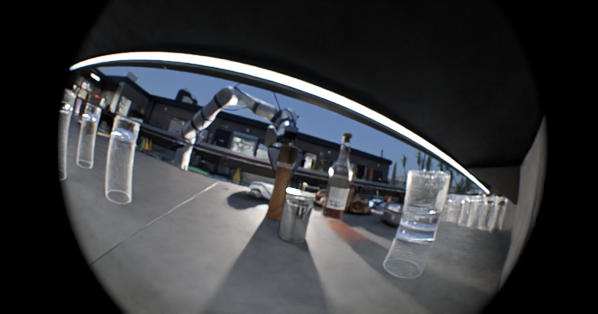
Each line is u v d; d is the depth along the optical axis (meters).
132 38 0.059
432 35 0.051
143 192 0.201
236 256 0.166
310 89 0.151
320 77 0.140
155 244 0.100
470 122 0.106
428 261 0.172
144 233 0.102
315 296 0.117
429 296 0.075
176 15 0.059
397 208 0.592
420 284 0.110
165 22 0.061
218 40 0.099
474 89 0.064
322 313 0.088
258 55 0.120
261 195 0.539
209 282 0.095
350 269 0.183
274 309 0.087
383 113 0.167
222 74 0.138
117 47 0.055
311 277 0.156
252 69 0.130
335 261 0.208
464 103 0.088
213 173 1.686
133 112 4.104
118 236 0.056
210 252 0.151
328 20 0.072
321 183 2.408
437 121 0.143
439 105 0.113
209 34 0.090
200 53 0.110
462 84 0.070
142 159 0.422
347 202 0.610
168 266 0.082
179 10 0.055
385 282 0.138
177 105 5.730
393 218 0.442
